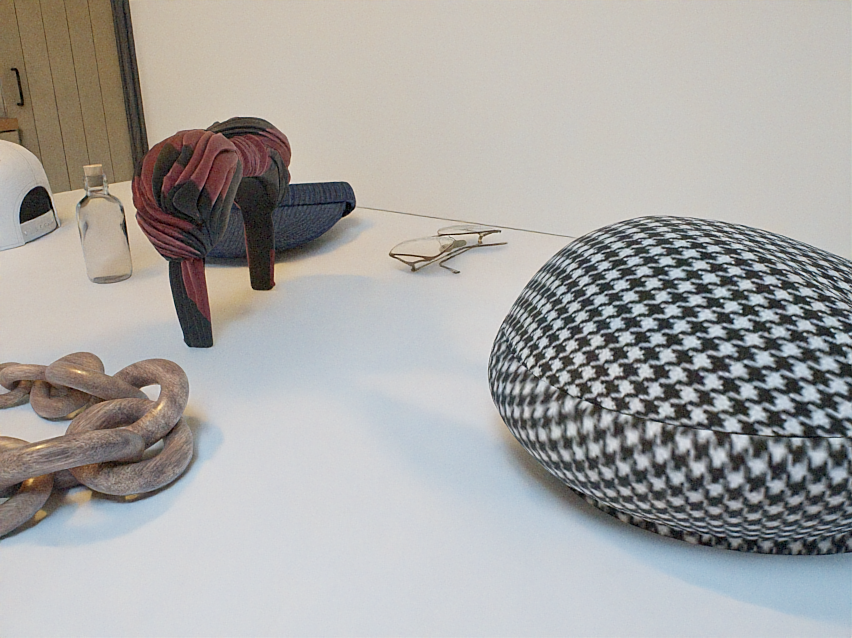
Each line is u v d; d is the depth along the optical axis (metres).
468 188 0.862
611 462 0.283
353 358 0.510
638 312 0.292
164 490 0.364
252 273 0.653
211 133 0.515
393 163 0.920
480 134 0.832
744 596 0.283
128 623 0.280
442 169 0.877
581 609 0.280
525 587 0.293
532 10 0.755
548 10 0.745
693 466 0.265
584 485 0.305
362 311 0.598
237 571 0.306
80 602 0.291
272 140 0.590
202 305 0.518
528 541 0.319
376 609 0.284
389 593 0.292
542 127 0.784
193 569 0.308
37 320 0.602
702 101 0.678
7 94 2.761
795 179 0.648
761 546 0.305
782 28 0.622
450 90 0.841
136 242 0.835
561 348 0.309
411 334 0.549
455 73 0.831
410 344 0.531
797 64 0.623
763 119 0.651
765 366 0.262
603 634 0.268
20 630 0.277
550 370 0.310
